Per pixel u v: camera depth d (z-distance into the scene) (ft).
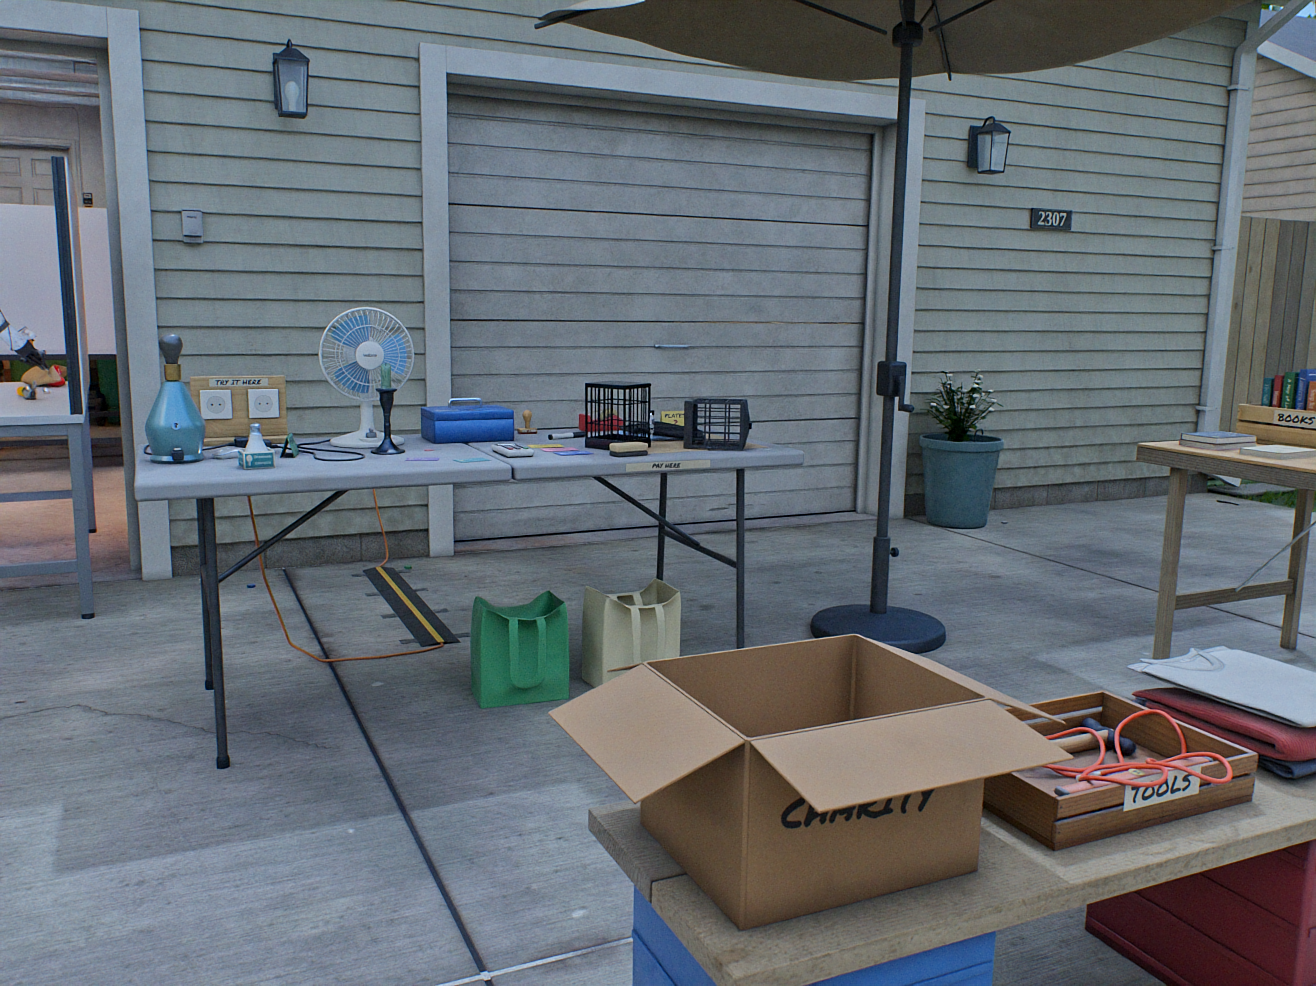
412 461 9.507
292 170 14.870
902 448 19.758
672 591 11.139
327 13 14.723
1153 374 22.276
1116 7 12.059
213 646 8.838
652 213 17.937
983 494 19.048
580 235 17.481
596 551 16.986
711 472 19.183
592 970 6.326
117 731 9.683
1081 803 4.934
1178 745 5.804
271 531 15.482
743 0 12.963
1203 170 21.959
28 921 6.730
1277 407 11.743
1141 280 21.731
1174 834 5.095
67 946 6.479
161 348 9.115
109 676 11.076
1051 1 12.395
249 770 8.928
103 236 23.329
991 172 19.077
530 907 6.974
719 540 17.919
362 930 6.690
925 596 14.642
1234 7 11.487
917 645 12.172
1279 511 21.345
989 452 18.849
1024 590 15.037
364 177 15.269
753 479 19.542
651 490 18.726
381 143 15.305
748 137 18.446
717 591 14.730
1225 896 5.877
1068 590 15.074
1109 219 21.128
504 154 16.770
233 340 14.889
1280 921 5.579
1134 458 22.381
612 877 7.354
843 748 4.115
